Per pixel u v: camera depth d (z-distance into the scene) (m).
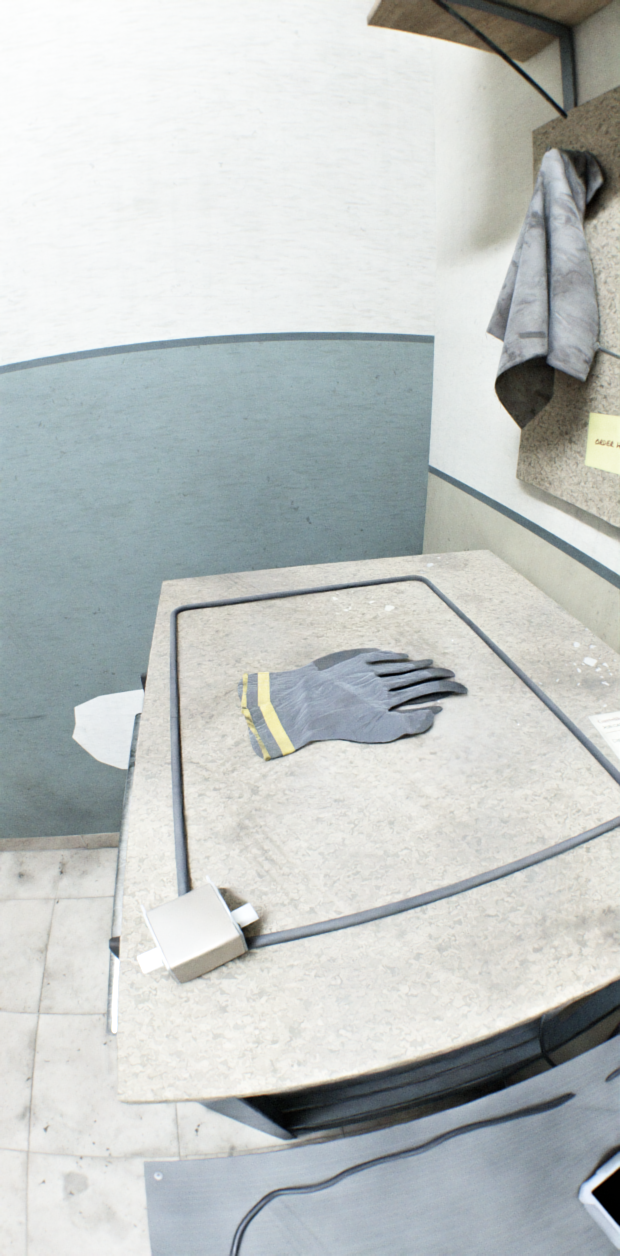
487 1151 0.280
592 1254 0.163
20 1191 0.548
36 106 0.551
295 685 0.516
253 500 1.059
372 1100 0.567
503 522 0.819
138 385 0.888
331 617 0.654
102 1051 0.925
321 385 0.962
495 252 0.664
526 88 0.444
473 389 0.840
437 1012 0.231
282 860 0.336
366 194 0.773
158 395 0.907
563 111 0.387
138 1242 0.501
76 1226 0.506
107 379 0.868
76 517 0.991
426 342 0.952
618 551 0.550
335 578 0.761
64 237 0.708
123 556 1.058
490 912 0.288
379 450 1.057
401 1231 0.220
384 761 0.424
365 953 0.270
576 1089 0.317
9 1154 0.625
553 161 0.390
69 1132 0.715
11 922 1.232
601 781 0.381
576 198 0.411
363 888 0.314
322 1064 0.207
